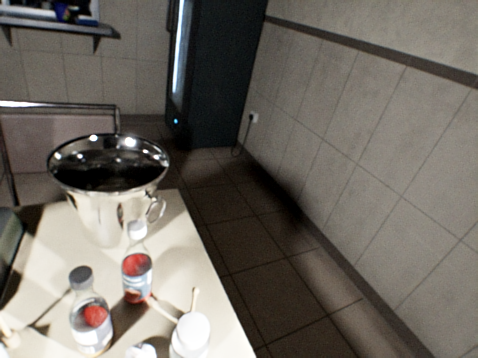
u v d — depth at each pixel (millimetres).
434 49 1100
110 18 2175
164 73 2632
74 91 2367
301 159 1909
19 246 544
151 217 700
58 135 901
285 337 1250
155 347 448
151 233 655
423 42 1135
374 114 1379
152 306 506
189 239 665
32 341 413
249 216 1929
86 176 585
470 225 1045
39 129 869
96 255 571
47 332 429
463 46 1008
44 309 458
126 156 619
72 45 2165
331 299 1480
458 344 1109
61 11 1821
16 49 2011
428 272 1205
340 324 1362
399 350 1301
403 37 1208
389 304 1393
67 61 2213
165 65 2592
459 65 1027
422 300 1238
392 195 1333
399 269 1330
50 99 2316
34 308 455
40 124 864
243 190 2182
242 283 1452
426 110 1155
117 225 514
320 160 1748
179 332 391
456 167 1073
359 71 1431
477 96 987
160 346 451
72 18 2095
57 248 564
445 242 1133
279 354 1180
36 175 1816
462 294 1087
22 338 413
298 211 1989
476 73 981
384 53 1297
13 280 486
